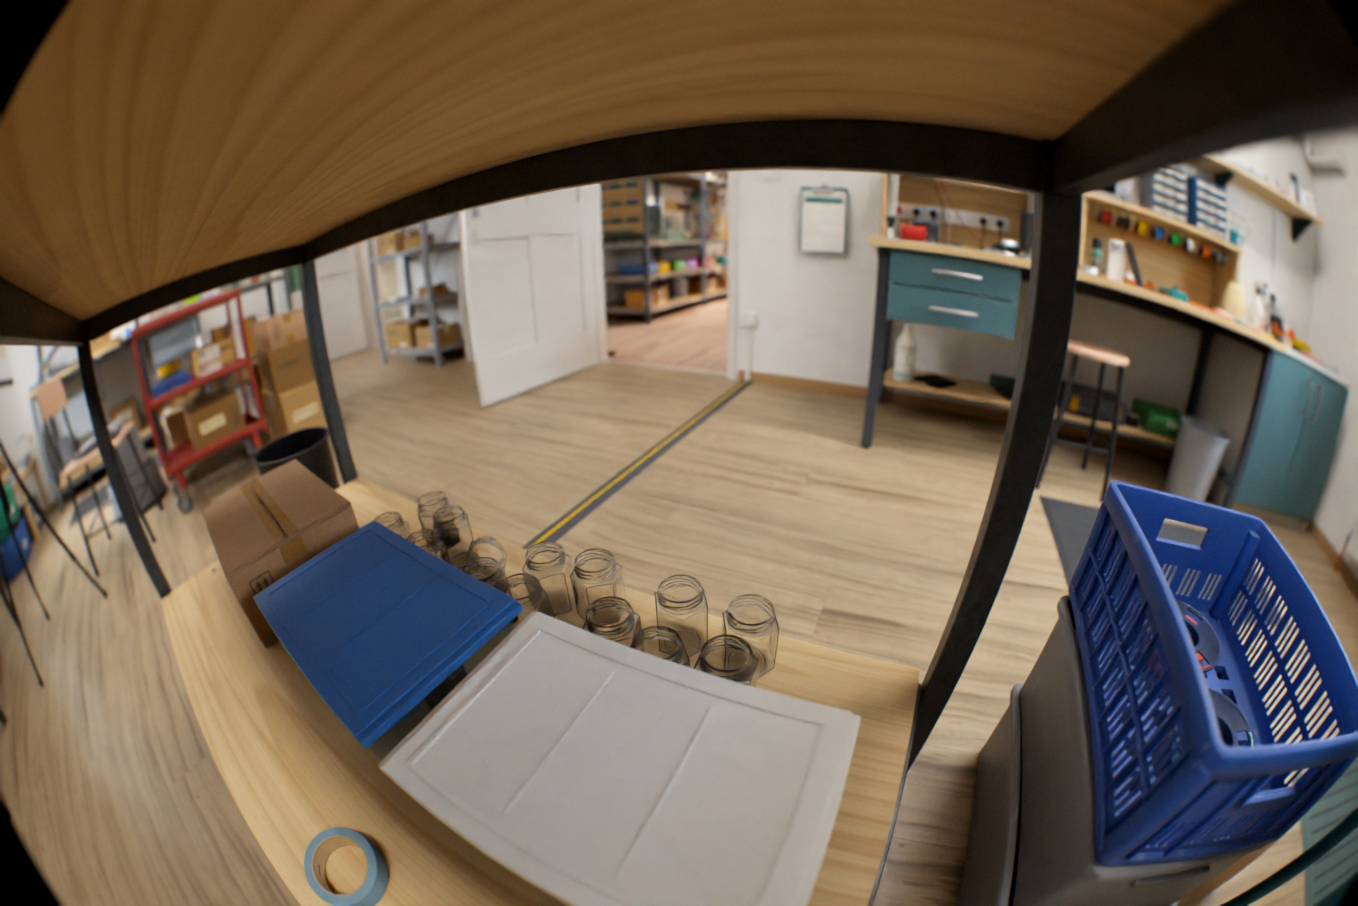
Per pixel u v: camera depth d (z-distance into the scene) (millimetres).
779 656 643
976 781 596
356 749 444
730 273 2398
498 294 2202
